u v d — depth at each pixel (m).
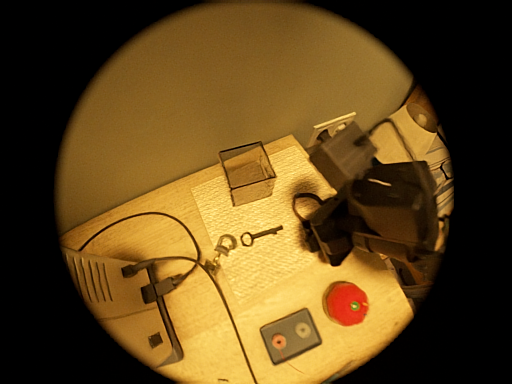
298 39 0.224
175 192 0.349
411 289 0.609
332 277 0.286
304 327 0.254
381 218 0.150
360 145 0.182
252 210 0.332
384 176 0.160
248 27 0.185
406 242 0.148
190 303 0.268
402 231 0.143
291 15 0.189
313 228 0.232
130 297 0.192
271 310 0.266
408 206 0.123
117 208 0.332
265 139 0.396
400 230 0.144
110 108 0.189
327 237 0.239
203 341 0.245
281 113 0.347
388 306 0.264
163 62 0.178
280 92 0.299
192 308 0.265
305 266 0.292
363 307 0.229
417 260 0.142
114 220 0.322
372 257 0.300
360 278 0.285
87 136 0.198
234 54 0.209
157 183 0.348
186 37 0.167
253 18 0.177
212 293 0.275
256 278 0.283
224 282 0.282
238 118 0.307
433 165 0.818
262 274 0.286
